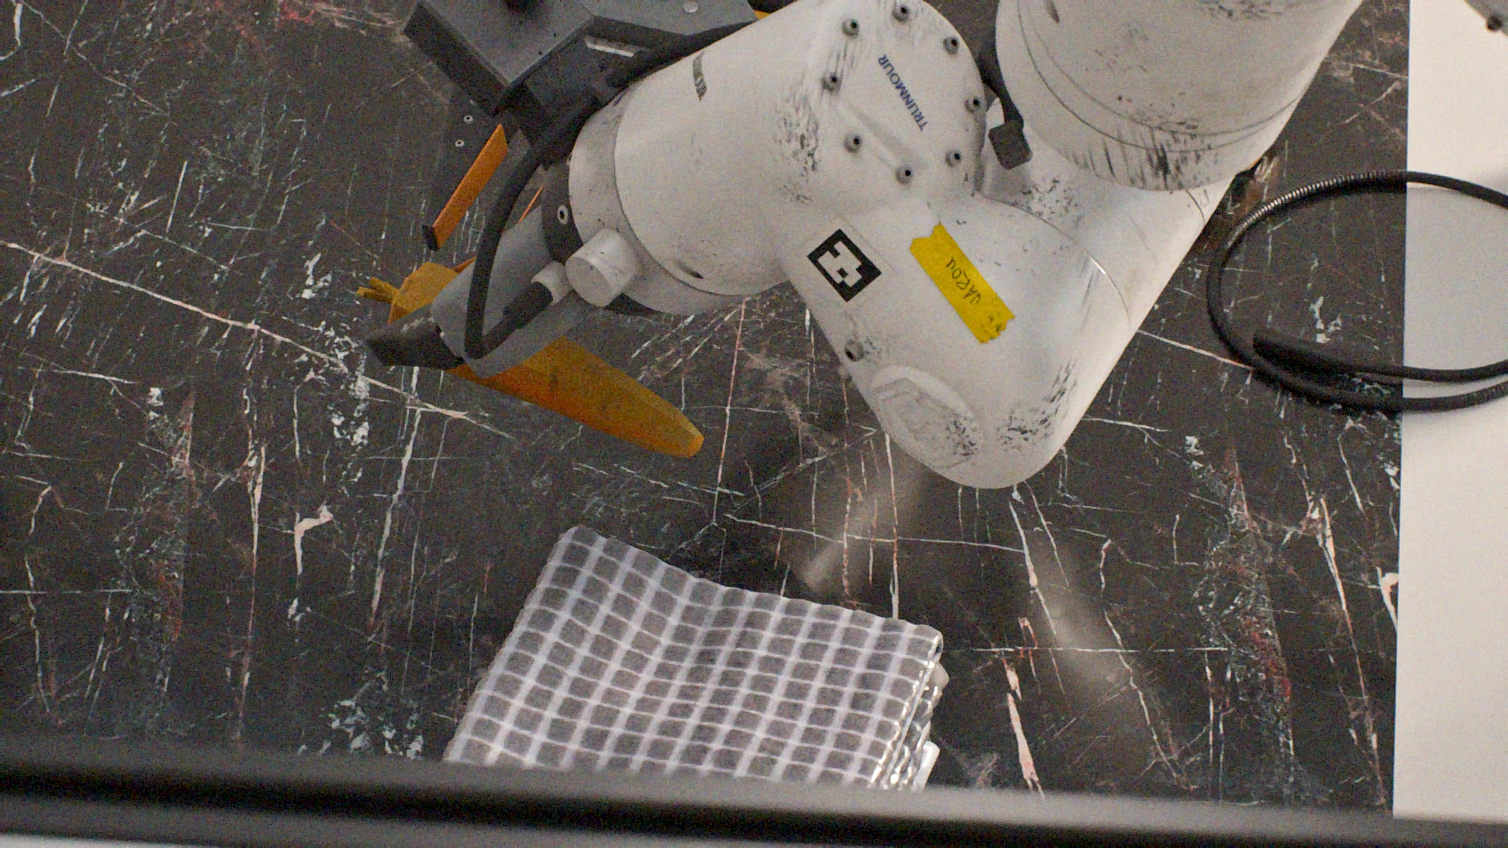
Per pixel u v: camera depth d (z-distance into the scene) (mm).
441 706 1555
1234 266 1731
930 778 1515
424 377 1701
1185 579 1588
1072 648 1563
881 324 1266
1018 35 1152
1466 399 1655
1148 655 1558
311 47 1882
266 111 1846
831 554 1609
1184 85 1114
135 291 1753
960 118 1265
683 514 1630
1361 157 1783
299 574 1614
